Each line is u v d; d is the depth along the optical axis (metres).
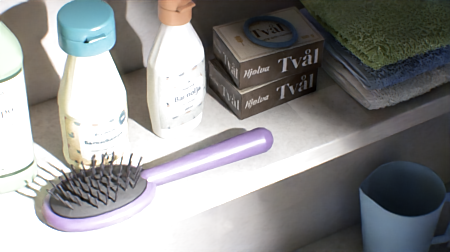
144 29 1.044
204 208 0.950
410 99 1.038
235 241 1.333
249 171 0.957
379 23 1.024
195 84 0.962
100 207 0.895
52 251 0.881
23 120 0.890
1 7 0.938
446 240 1.386
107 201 0.892
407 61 1.022
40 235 0.892
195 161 0.937
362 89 1.024
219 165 0.948
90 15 0.865
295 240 1.401
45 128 0.998
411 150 1.417
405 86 1.023
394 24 1.023
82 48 0.862
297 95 1.035
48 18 0.974
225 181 0.947
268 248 1.380
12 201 0.923
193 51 0.939
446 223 1.450
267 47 0.987
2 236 0.890
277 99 1.021
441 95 1.044
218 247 1.322
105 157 0.938
